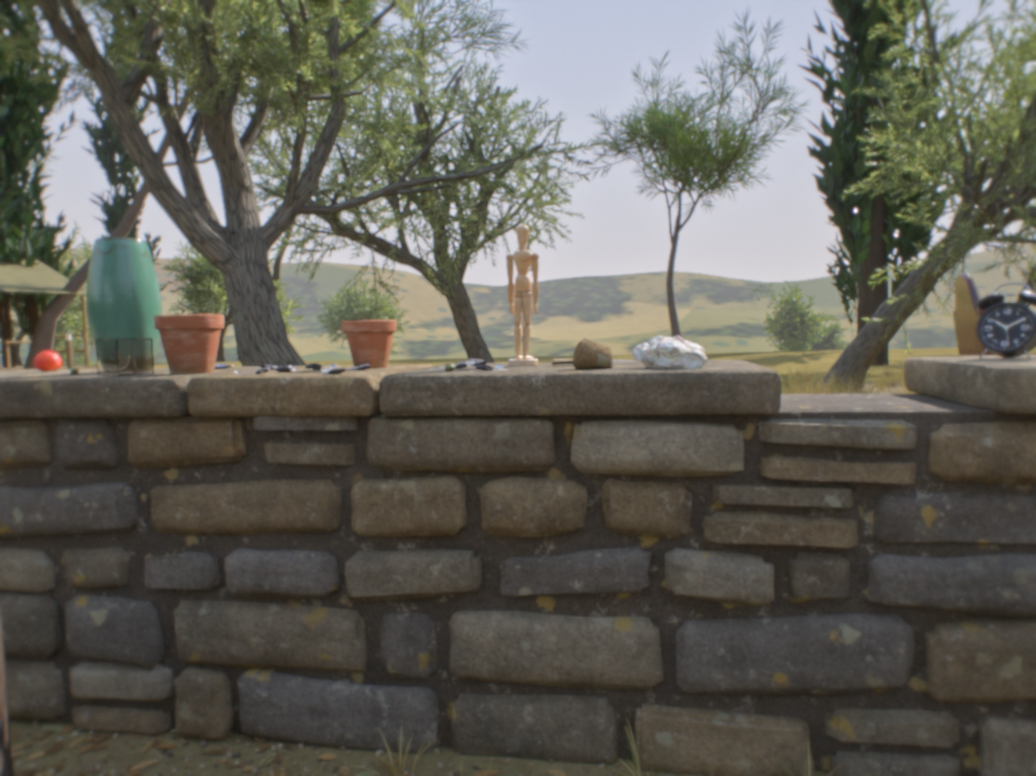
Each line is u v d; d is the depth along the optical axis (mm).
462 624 1357
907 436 1227
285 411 1355
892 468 1226
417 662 1385
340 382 1335
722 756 1297
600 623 1335
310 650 1416
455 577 1346
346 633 1402
